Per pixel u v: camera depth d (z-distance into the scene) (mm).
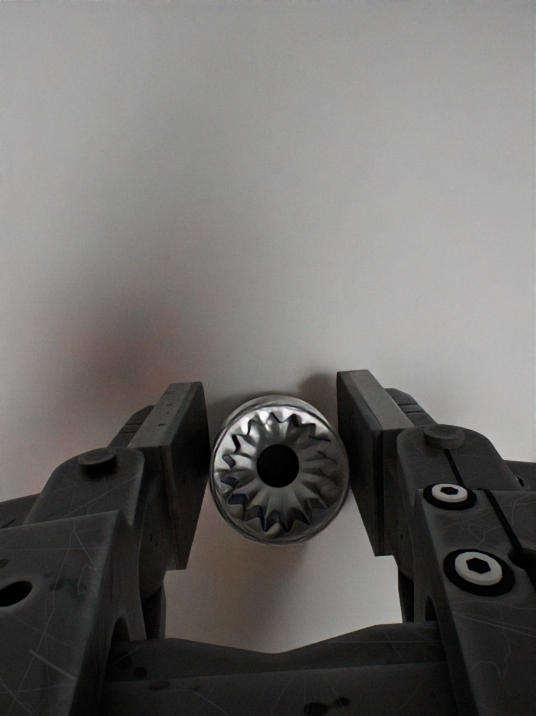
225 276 134
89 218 136
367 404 80
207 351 131
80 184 137
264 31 145
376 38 145
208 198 137
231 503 82
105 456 61
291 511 90
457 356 131
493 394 129
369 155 139
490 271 134
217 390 129
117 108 141
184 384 100
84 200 137
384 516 72
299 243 135
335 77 143
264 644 120
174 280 133
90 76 142
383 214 137
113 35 144
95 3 146
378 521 73
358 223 136
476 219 137
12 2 146
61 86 142
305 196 137
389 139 140
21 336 131
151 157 139
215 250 135
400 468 58
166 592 121
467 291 134
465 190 138
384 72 143
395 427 70
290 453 127
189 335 131
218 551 123
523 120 141
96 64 143
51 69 143
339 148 140
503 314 133
